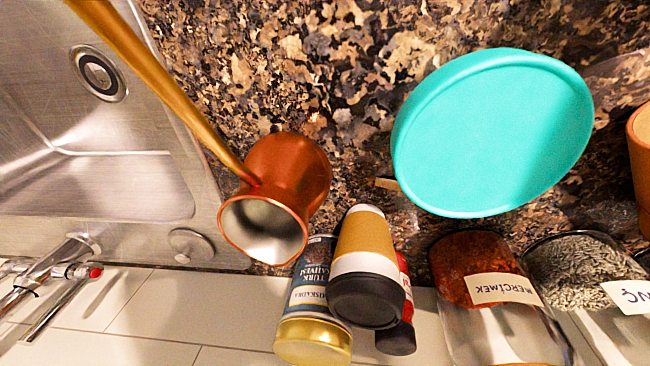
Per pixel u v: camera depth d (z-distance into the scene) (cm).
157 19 17.8
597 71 16.3
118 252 37.8
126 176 41.5
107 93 40.5
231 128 22.4
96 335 31.7
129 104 41.2
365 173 23.5
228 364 27.8
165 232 33.1
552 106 10.5
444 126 11.6
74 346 30.8
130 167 43.7
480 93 10.5
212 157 24.7
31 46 37.3
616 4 14.2
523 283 20.2
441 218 25.7
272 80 19.3
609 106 17.5
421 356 26.9
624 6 14.2
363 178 23.9
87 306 35.3
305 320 21.2
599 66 16.1
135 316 33.4
